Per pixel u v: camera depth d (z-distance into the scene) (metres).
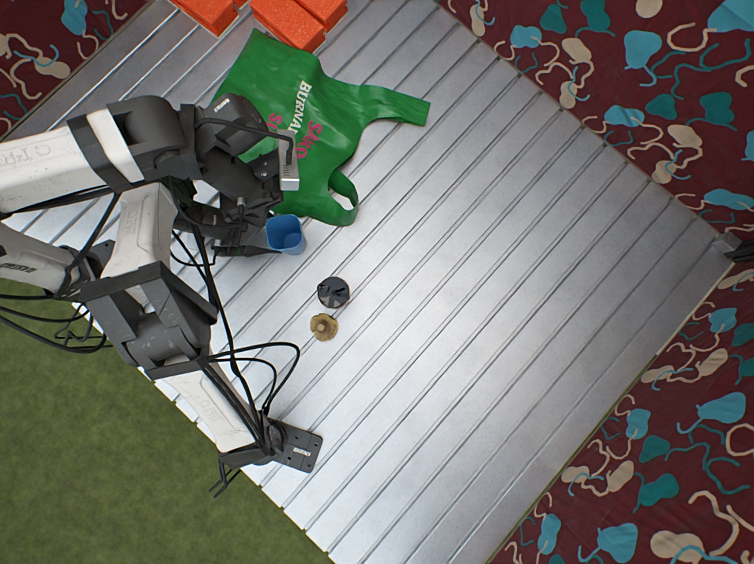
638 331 0.819
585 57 0.740
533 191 0.847
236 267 0.827
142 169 0.463
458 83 0.875
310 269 0.827
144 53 0.880
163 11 0.891
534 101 0.883
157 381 0.800
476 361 0.806
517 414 0.795
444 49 0.883
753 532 0.449
